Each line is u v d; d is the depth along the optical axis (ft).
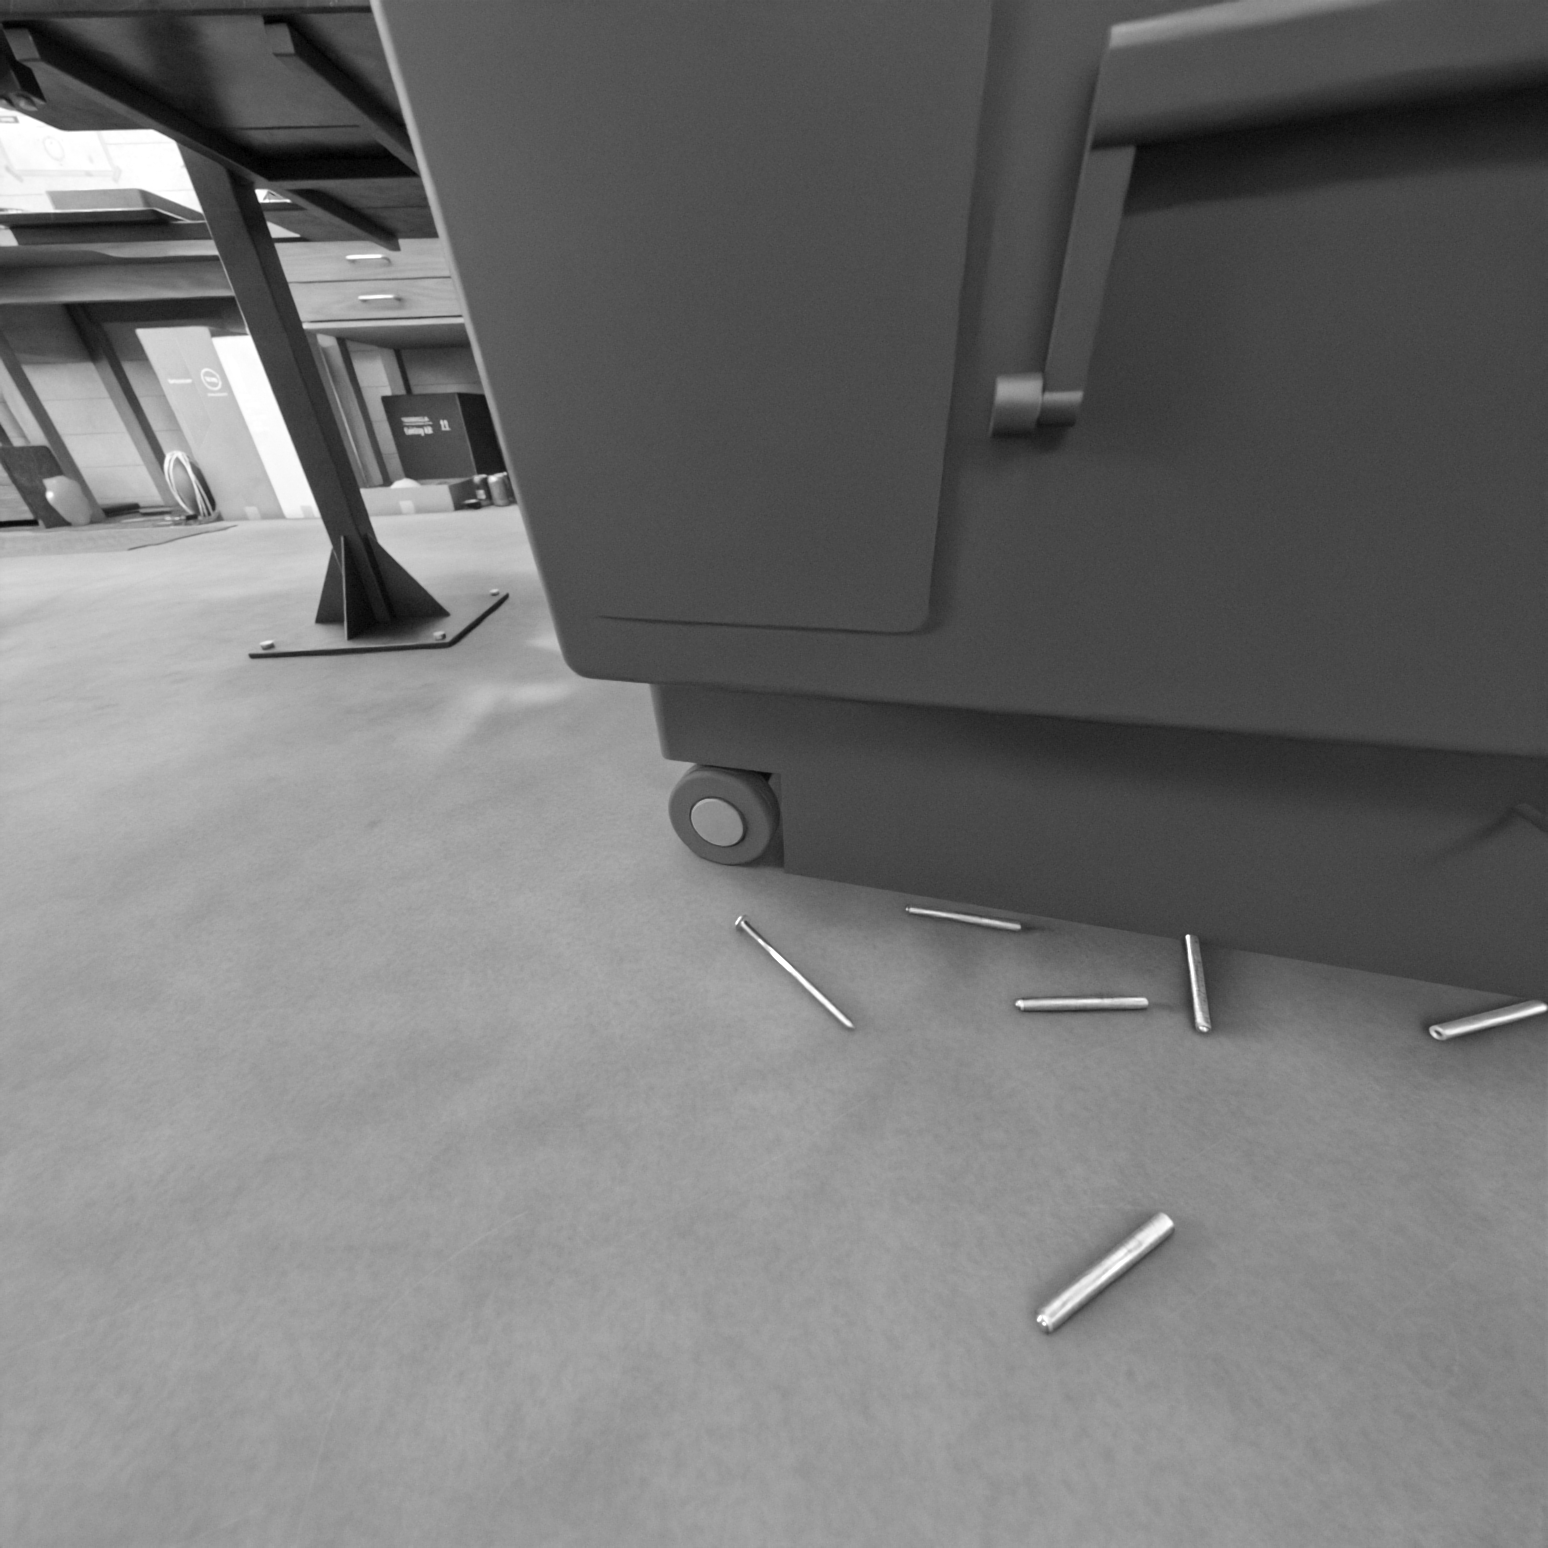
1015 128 0.483
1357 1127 0.868
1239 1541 0.559
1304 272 0.484
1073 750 1.040
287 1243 0.795
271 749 2.060
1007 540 0.663
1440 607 0.587
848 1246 0.768
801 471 0.675
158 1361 0.698
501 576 4.327
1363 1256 0.739
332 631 3.161
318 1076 1.001
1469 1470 0.590
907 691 0.807
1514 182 0.430
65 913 1.375
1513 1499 0.574
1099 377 0.559
